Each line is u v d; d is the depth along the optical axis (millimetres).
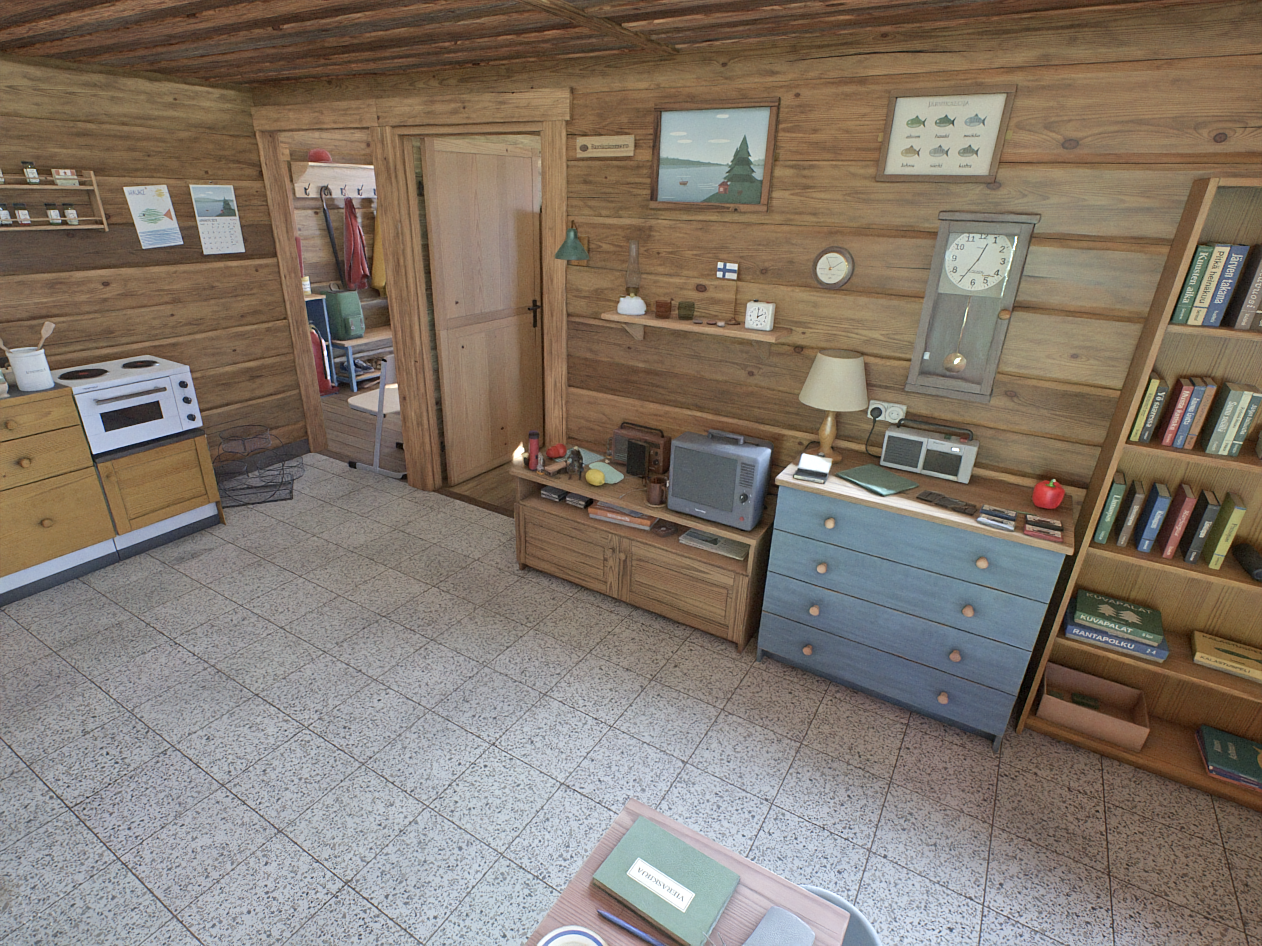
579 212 2983
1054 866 1937
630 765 2240
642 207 2813
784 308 2637
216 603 3039
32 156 3116
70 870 1855
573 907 1195
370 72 3264
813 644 2557
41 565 3068
